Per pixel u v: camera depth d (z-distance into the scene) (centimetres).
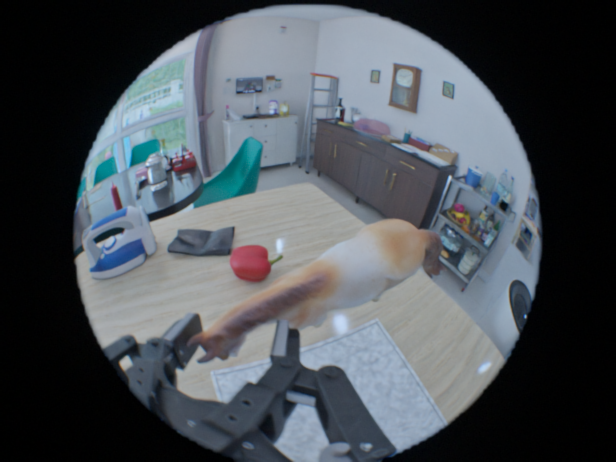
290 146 312.2
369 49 189.6
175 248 48.2
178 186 111.1
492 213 148.8
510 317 31.9
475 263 161.8
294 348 10.2
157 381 6.0
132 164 172.7
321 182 299.2
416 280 48.9
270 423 6.0
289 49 243.3
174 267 46.1
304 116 335.4
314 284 13.6
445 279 171.2
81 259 39.6
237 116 256.3
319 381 7.2
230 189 172.1
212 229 58.3
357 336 36.9
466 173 163.2
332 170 272.5
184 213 63.6
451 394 25.3
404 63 164.3
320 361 32.8
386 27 142.6
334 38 221.5
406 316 40.9
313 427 23.4
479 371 27.4
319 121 261.6
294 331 11.8
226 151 285.6
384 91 207.1
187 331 10.7
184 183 114.1
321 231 61.2
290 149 315.3
